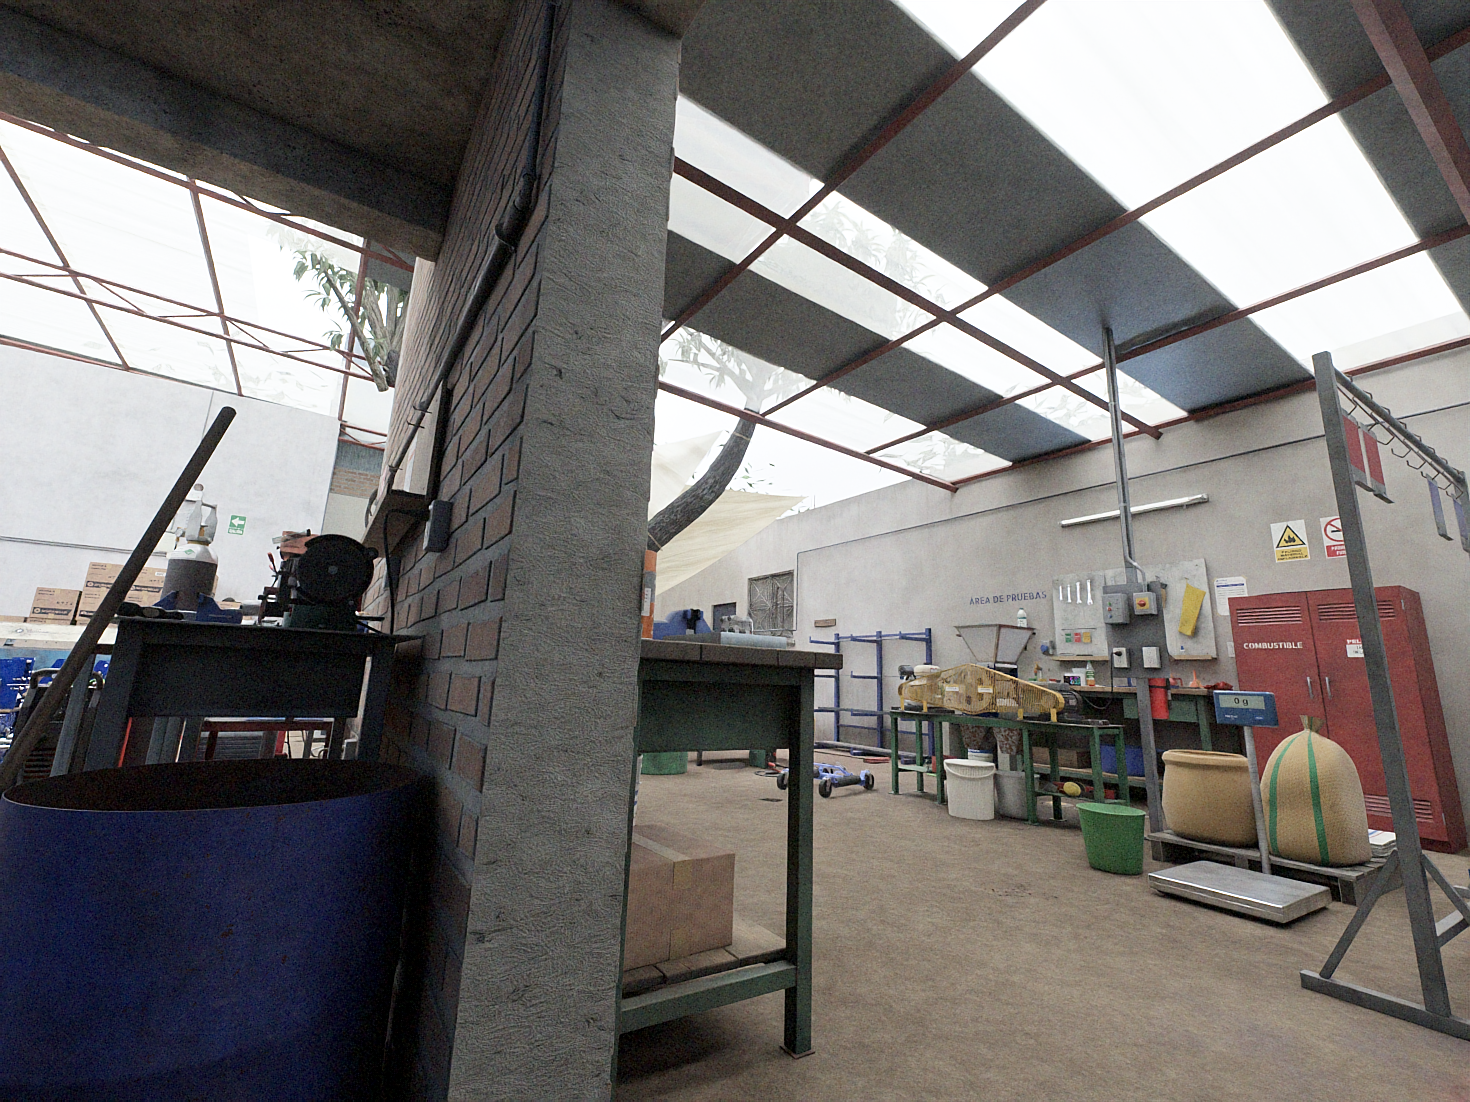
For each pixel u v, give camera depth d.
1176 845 3.309
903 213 3.518
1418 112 2.615
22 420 8.520
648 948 1.372
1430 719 3.851
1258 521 5.002
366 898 1.024
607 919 1.033
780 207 5.352
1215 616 5.145
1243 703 2.941
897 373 5.212
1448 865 3.387
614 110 1.301
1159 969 1.938
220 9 2.213
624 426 1.196
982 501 7.151
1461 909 1.637
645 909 1.381
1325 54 2.548
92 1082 0.784
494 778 0.975
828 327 4.642
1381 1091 1.367
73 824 0.841
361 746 1.522
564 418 1.133
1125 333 4.439
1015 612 6.612
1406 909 2.615
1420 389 4.354
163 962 0.831
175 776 1.266
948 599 7.335
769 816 3.931
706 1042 1.449
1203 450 5.394
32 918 0.818
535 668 1.035
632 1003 1.247
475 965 0.921
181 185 5.099
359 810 1.016
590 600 1.105
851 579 8.718
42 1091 0.773
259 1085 0.872
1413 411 4.367
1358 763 3.999
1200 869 2.795
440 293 2.710
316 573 1.547
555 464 1.110
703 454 8.470
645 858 1.454
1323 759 2.871
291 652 1.522
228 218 6.021
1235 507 5.143
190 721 2.385
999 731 4.343
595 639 1.098
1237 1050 1.505
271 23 2.254
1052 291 4.078
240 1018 0.865
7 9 2.233
